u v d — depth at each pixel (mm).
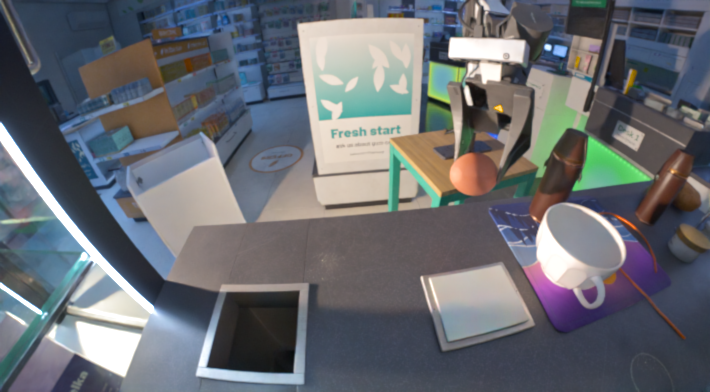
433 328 246
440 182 619
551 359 194
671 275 230
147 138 1527
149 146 1376
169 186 1142
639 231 310
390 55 1203
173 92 1908
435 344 230
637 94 1065
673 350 153
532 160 1937
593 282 203
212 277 305
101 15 2737
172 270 311
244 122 2895
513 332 223
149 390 172
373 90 1314
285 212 1821
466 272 290
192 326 243
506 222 367
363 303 277
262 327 587
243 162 2509
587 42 1202
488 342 224
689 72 1468
